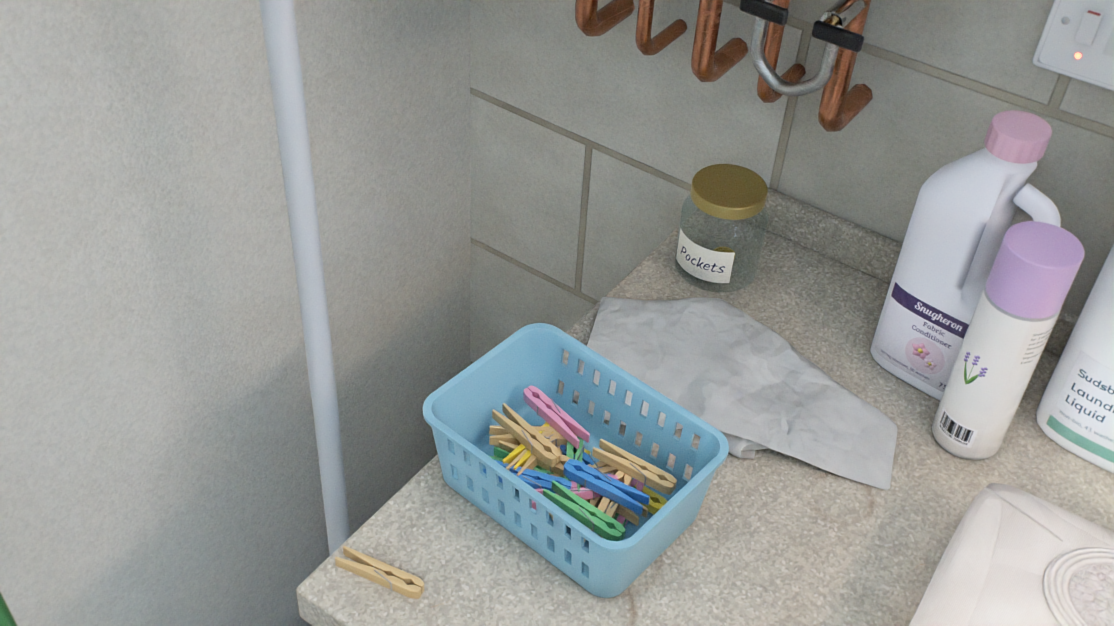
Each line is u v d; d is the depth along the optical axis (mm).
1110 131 1035
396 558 952
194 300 1198
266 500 1458
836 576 963
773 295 1205
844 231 1223
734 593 946
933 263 1037
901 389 1119
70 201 1021
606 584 913
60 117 978
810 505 1014
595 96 1337
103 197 1048
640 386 984
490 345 1699
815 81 1032
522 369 1042
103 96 1003
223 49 1089
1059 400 1057
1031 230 947
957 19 1056
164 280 1151
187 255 1163
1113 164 1048
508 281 1599
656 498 989
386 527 973
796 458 1050
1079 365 1026
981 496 939
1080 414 1045
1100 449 1050
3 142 946
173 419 1250
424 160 1428
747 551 975
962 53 1070
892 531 999
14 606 1180
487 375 1004
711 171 1179
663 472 968
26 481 1119
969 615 862
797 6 1136
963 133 1109
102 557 1254
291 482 1487
